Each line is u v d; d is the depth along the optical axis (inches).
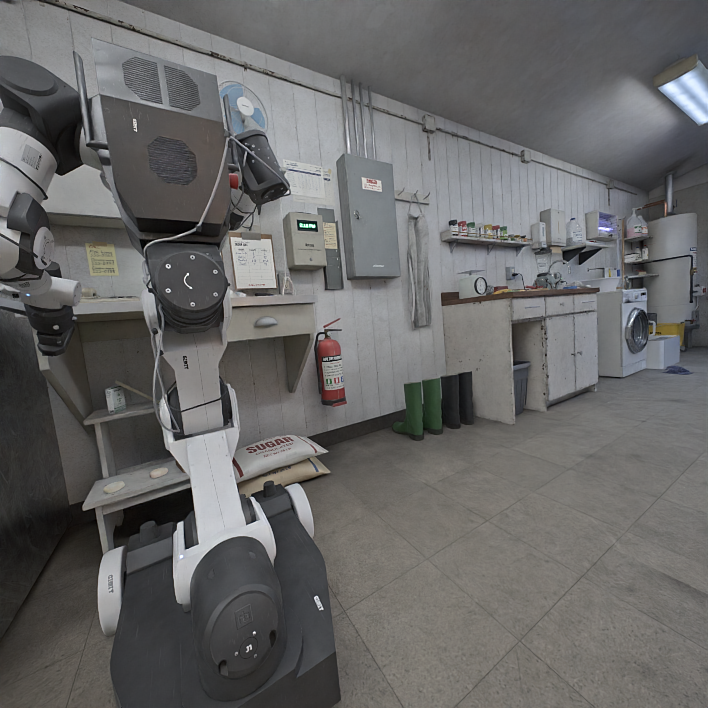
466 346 88.64
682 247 154.12
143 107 21.23
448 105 88.83
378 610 32.08
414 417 74.39
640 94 100.32
